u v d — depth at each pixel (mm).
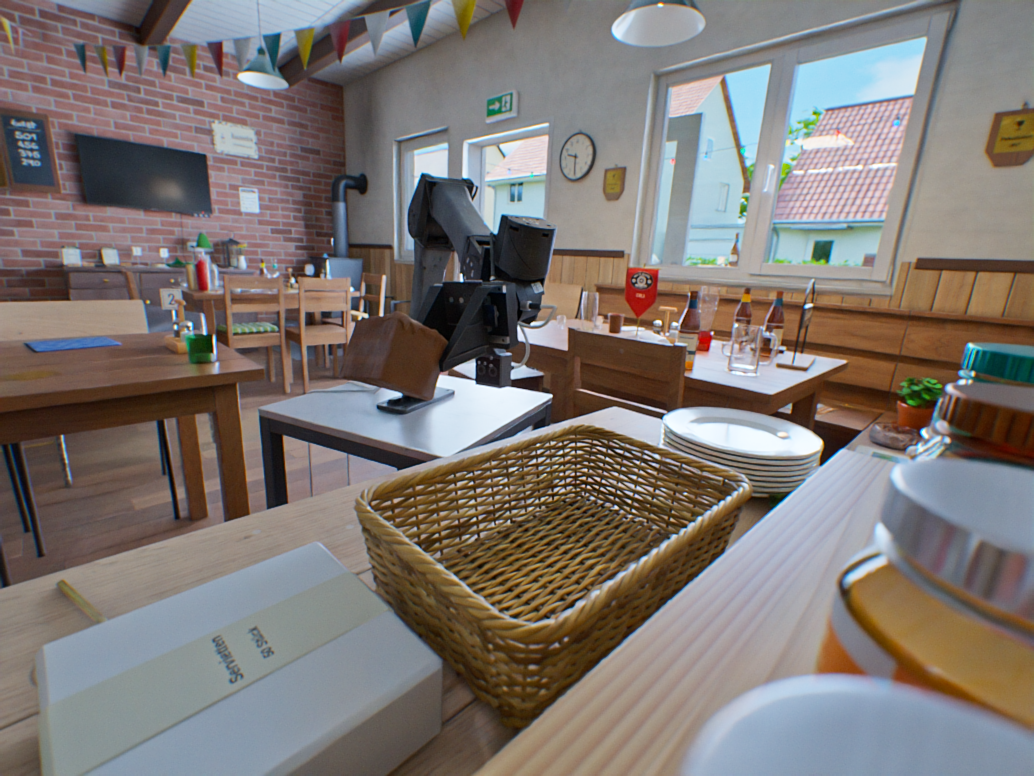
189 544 462
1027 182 1872
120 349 1500
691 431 674
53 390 1068
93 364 1305
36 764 263
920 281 2141
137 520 1927
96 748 218
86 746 219
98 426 1172
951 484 127
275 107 5107
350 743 239
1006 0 1845
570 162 3371
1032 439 184
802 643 214
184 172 4636
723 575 259
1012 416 189
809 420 1935
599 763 158
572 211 3451
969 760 54
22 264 4077
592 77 3180
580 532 504
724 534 427
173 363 1358
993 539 102
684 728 172
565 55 3307
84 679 253
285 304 3703
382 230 5348
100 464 2391
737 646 210
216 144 4814
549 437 548
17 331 1841
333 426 865
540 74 3483
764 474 574
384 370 424
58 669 258
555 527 511
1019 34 1833
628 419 899
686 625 221
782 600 241
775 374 1598
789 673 197
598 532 506
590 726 171
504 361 581
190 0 3415
